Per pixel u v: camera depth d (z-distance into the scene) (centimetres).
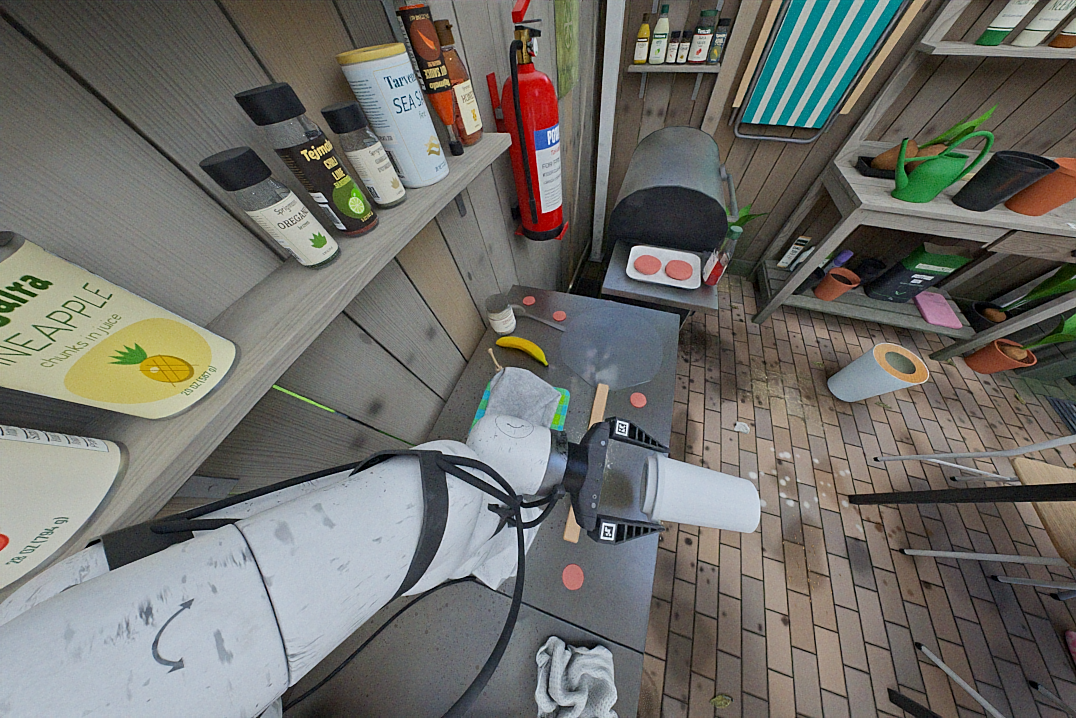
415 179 35.8
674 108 133.1
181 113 19.9
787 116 117.5
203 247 23.0
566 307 78.8
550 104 54.1
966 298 160.4
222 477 28.2
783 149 132.7
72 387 14.1
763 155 137.5
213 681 7.0
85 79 15.9
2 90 13.6
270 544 9.5
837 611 97.1
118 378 15.2
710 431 140.0
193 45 19.5
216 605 7.7
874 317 147.1
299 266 28.4
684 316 122.6
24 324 11.9
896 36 88.8
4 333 11.6
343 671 39.2
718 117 127.9
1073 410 129.6
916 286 140.0
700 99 126.9
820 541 109.8
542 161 62.5
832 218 150.8
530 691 37.1
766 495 121.4
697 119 134.0
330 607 9.8
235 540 9.2
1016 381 141.5
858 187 109.4
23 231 15.2
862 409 139.8
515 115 54.6
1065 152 100.0
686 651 95.0
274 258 28.5
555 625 41.1
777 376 154.5
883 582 100.4
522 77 50.8
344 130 26.2
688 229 87.1
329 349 37.3
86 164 16.6
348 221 28.7
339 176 25.7
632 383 63.7
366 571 11.2
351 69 25.9
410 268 48.5
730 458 131.8
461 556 18.7
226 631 7.5
